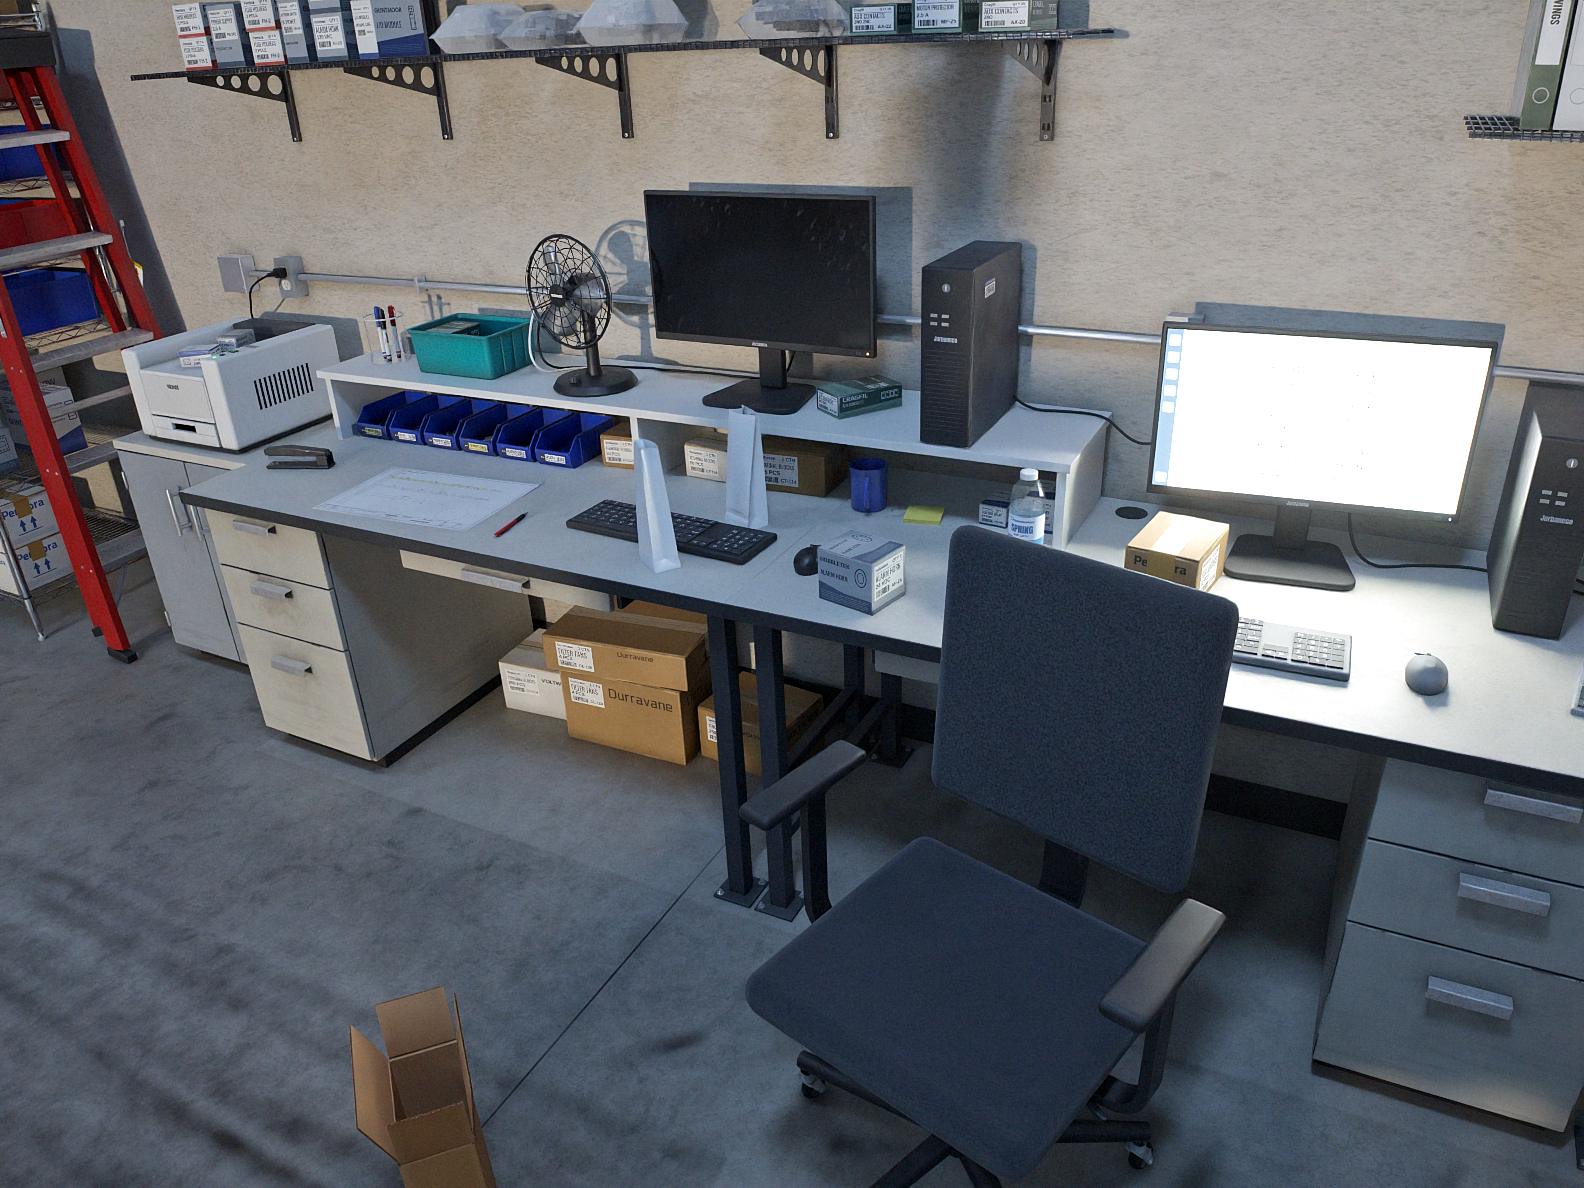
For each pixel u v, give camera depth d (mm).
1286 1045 2024
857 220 2246
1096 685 1542
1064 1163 1833
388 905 2453
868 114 2335
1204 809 2645
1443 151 1903
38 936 2389
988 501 2324
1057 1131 1377
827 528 2344
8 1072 2058
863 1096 1842
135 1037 2132
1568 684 1703
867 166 2382
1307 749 2472
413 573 2874
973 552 1620
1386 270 2020
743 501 2327
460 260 2987
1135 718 1515
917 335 2490
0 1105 1990
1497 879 1641
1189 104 2055
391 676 2866
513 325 2872
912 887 1746
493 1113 1962
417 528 2428
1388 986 1797
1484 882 1641
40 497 3604
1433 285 1995
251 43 2605
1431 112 1888
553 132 2695
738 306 2450
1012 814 1705
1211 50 2002
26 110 3255
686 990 2207
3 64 3065
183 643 3431
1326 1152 1824
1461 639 1839
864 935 1657
